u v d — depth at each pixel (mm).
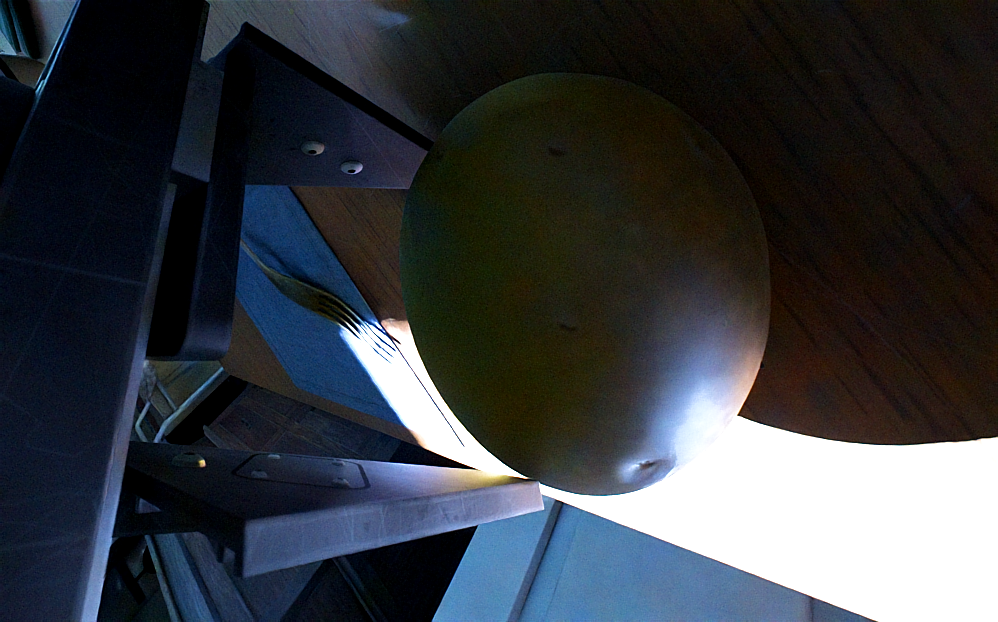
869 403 82
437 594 969
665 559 485
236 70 78
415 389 207
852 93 66
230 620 852
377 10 123
